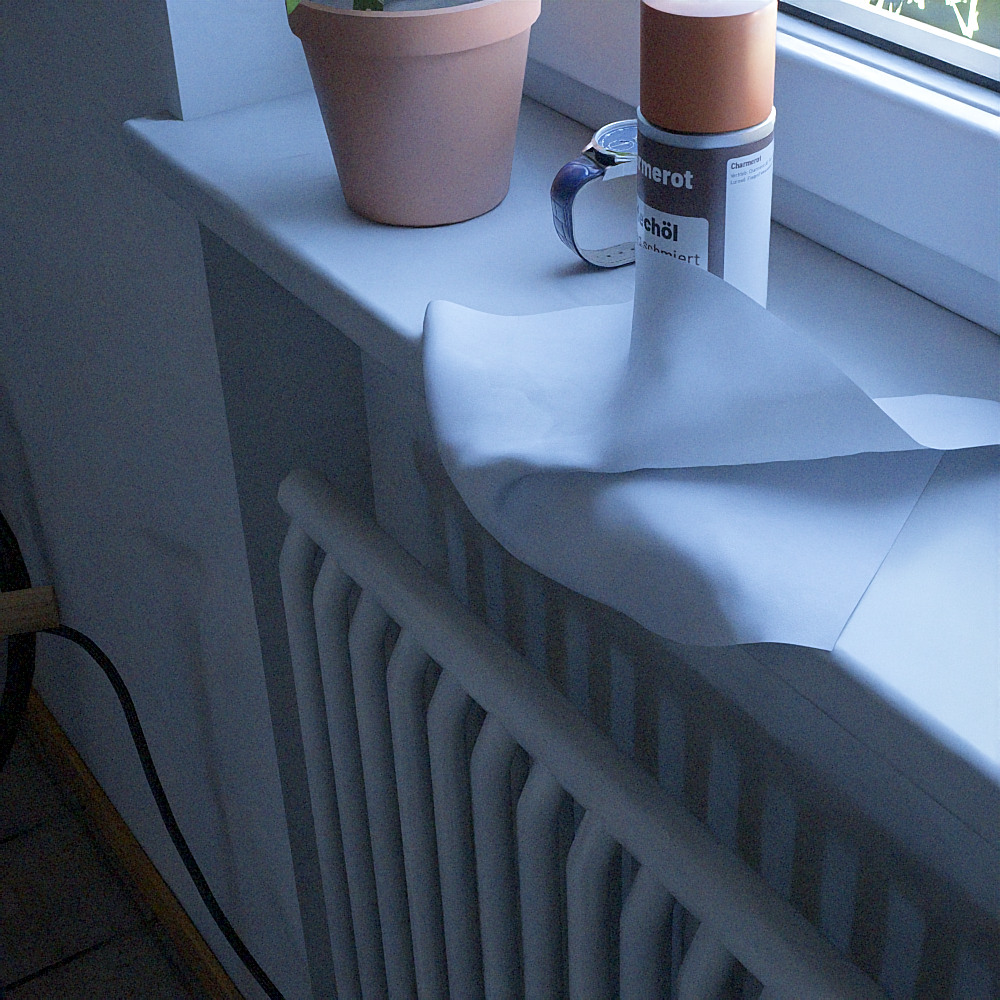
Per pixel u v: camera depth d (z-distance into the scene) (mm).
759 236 677
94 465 1454
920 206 737
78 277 1308
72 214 1267
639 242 691
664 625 656
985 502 650
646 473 672
